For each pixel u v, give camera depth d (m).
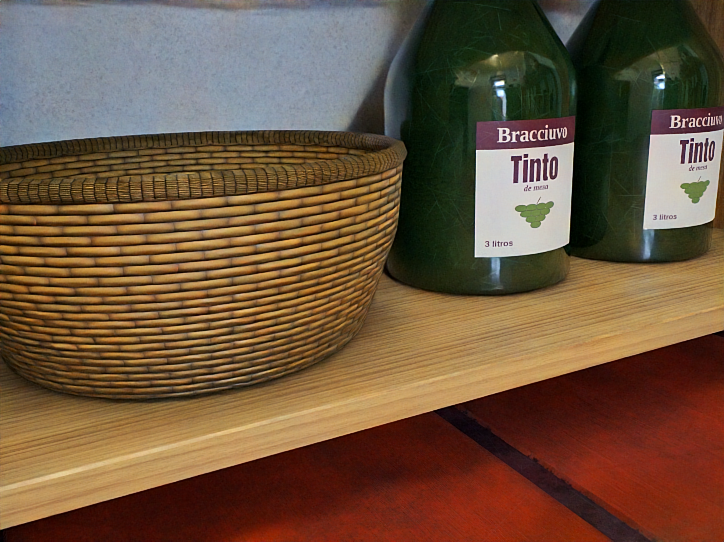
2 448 0.366
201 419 0.391
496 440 0.565
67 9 0.635
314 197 0.385
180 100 0.698
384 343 0.494
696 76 0.630
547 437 0.561
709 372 0.670
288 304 0.402
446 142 0.563
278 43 0.730
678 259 0.675
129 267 0.359
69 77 0.648
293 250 0.386
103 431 0.381
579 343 0.487
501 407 0.613
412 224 0.601
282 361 0.425
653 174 0.648
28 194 0.346
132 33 0.664
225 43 0.706
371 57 0.782
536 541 0.437
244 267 0.374
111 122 0.673
